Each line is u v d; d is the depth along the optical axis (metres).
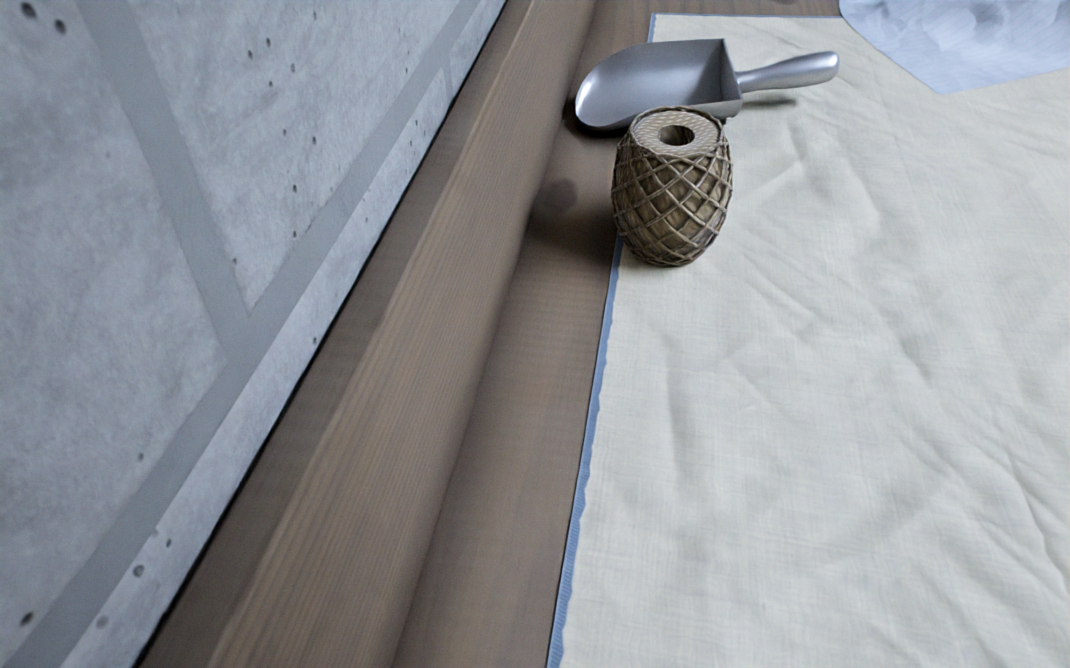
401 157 0.298
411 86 0.308
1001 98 0.583
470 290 0.349
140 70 0.155
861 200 0.496
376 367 0.237
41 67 0.131
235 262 0.191
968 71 0.618
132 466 0.159
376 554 0.254
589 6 0.713
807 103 0.597
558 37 0.545
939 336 0.402
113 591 0.161
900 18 0.690
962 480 0.336
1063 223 0.467
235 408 0.197
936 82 0.608
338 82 0.240
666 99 0.596
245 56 0.188
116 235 0.149
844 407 0.368
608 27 0.730
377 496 0.249
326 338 0.236
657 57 0.596
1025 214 0.476
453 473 0.348
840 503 0.329
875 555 0.310
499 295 0.415
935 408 0.366
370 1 0.260
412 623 0.296
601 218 0.496
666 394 0.378
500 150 0.387
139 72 0.154
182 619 0.170
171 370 0.168
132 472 0.159
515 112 0.416
